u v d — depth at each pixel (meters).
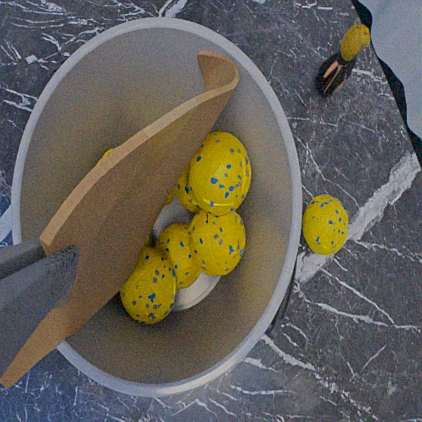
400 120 0.545
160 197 0.281
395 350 0.490
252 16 0.547
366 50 0.558
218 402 0.462
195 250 0.374
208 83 0.314
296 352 0.479
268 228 0.313
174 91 0.358
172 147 0.189
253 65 0.267
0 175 0.480
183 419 0.455
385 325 0.494
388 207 0.521
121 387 0.228
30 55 0.509
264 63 0.536
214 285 0.474
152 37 0.279
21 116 0.495
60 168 0.309
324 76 0.475
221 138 0.323
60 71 0.255
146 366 0.263
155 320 0.363
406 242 0.515
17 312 0.058
